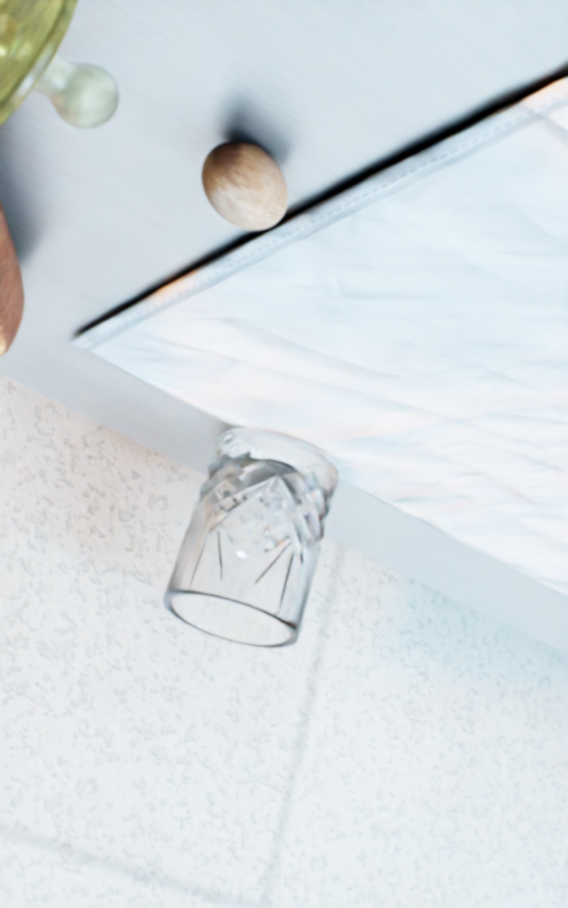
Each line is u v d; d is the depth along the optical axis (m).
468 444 0.481
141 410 0.526
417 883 0.633
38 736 0.533
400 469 0.513
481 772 0.669
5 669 0.530
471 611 0.684
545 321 0.395
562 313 0.389
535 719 0.698
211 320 0.441
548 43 0.295
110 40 0.328
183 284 0.424
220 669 0.590
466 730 0.668
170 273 0.427
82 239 0.419
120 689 0.559
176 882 0.557
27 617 0.540
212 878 0.567
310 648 0.620
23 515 0.547
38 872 0.521
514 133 0.322
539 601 0.623
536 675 0.704
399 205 0.360
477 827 0.661
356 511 0.571
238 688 0.593
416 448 0.494
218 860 0.571
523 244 0.362
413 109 0.328
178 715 0.573
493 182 0.341
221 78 0.333
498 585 0.615
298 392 0.474
